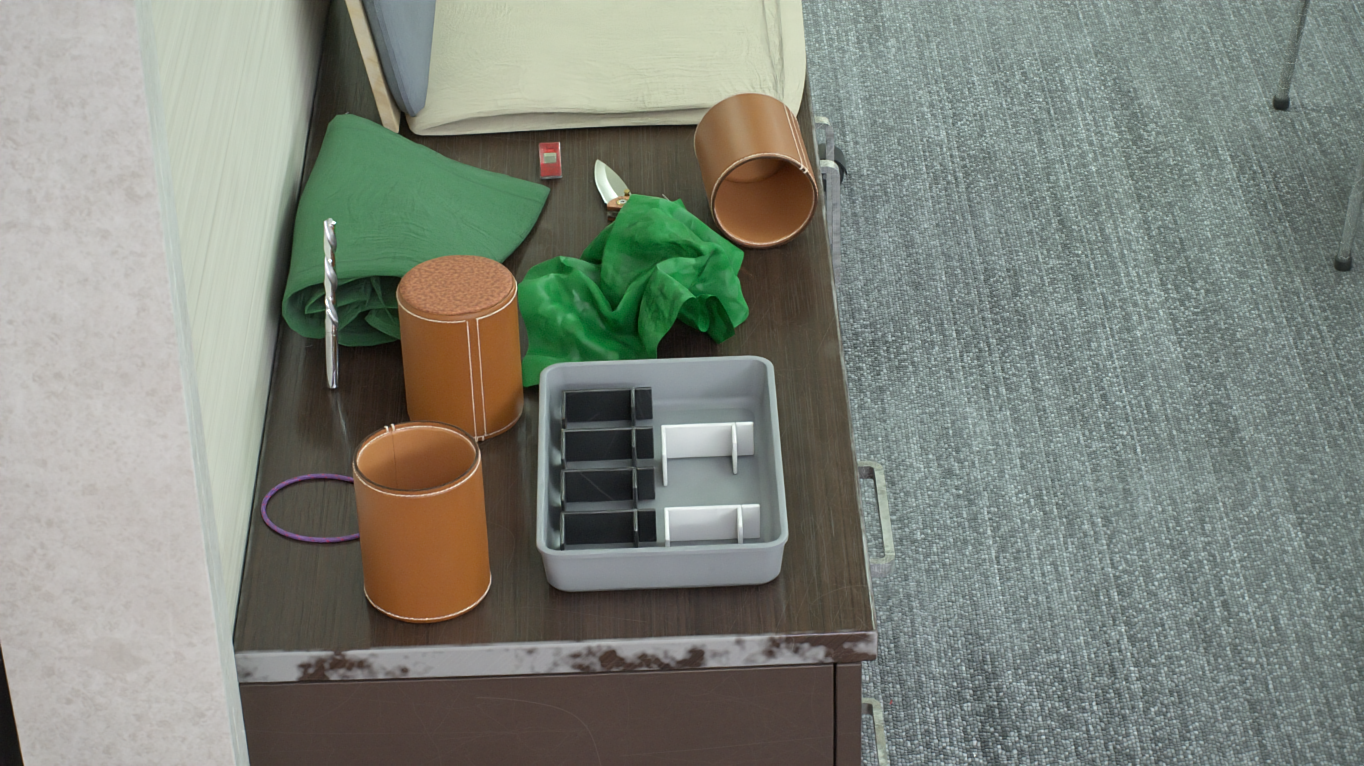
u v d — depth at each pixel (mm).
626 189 2696
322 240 2521
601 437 2367
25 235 1907
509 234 2636
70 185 1889
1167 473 3758
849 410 2434
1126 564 3610
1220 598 3549
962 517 3697
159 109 1907
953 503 3721
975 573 3606
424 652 2203
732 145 2614
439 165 2703
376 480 2241
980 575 3602
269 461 2397
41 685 2086
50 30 1835
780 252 2631
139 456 1992
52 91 1856
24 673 2081
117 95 1859
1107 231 4231
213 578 2061
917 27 4744
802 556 2277
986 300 4094
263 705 2225
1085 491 3733
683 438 2369
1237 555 3616
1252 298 4079
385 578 2211
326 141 2686
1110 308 4069
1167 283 4116
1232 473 3753
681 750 2253
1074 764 3318
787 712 2237
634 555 2222
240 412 2320
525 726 2239
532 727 2239
